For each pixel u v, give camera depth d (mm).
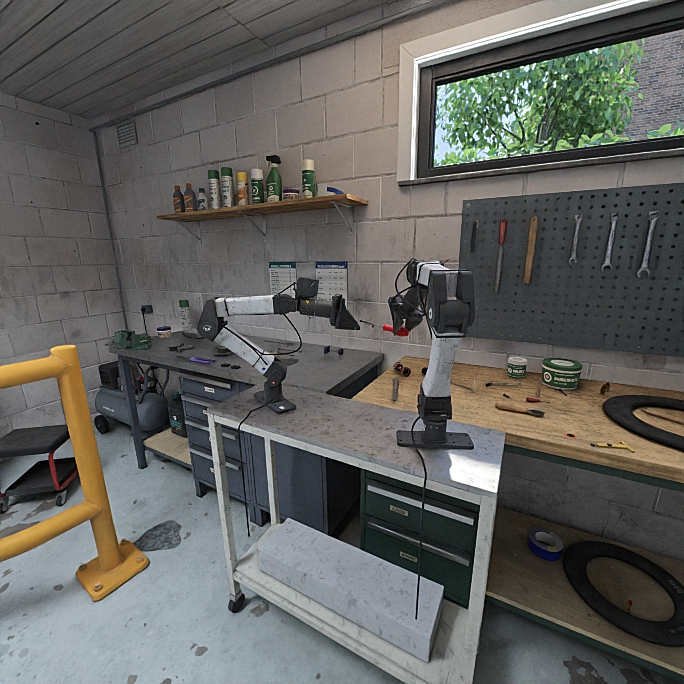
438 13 1388
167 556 1607
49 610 1354
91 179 2684
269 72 1815
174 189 2365
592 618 1133
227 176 1929
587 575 1289
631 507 1452
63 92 2192
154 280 2703
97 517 1421
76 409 1309
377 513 1343
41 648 1217
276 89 1818
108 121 2489
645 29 1161
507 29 1276
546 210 1367
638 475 892
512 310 1485
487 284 1531
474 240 1466
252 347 1086
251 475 1721
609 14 1177
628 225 1234
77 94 2224
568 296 1373
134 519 1841
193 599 1400
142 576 1504
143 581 1480
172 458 2150
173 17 1533
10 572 1522
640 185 1210
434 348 810
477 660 1172
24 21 1528
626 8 1146
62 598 1403
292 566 1192
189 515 1868
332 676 1133
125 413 2540
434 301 734
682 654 1020
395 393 1276
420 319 1098
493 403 1199
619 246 1277
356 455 868
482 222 1465
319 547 1270
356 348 1938
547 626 1156
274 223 2018
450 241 1566
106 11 1483
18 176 2296
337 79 1649
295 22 1583
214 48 1771
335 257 1873
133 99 2314
